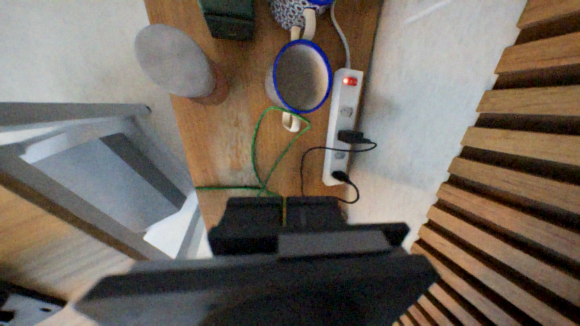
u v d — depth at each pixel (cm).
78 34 48.2
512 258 17.0
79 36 48.4
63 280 26.2
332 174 38.2
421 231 25.8
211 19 17.6
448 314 24.2
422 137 26.5
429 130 25.4
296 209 7.1
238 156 31.3
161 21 20.6
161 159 56.7
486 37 18.7
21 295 24.1
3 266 22.6
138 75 56.3
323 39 28.7
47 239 23.3
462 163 20.1
